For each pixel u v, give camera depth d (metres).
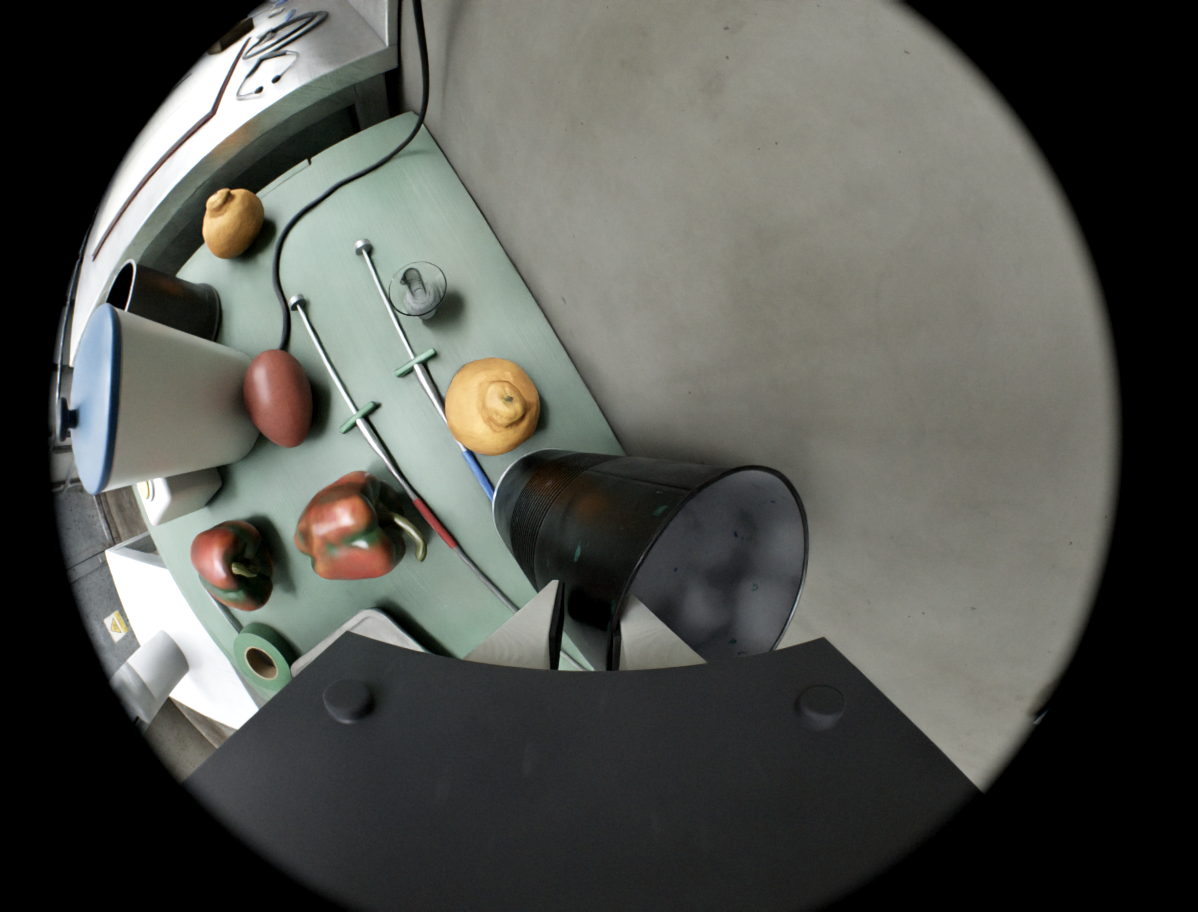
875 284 0.060
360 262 0.221
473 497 0.263
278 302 0.195
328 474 0.221
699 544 0.182
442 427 0.253
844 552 0.121
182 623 0.165
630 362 0.207
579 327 0.239
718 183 0.082
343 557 0.166
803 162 0.055
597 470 0.148
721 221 0.092
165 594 0.155
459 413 0.203
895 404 0.072
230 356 0.151
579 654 0.298
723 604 0.150
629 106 0.082
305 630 0.206
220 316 0.168
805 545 0.118
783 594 0.124
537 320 0.275
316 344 0.206
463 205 0.247
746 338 0.117
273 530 0.200
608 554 0.094
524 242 0.227
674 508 0.086
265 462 0.198
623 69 0.069
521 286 0.269
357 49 0.110
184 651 0.152
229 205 0.113
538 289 0.260
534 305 0.274
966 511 0.055
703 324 0.133
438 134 0.218
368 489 0.191
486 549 0.267
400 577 0.242
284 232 0.184
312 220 0.197
